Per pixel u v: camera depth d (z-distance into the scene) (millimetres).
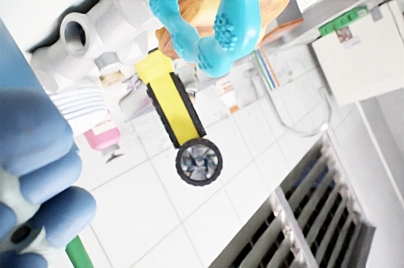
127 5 167
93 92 315
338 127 1602
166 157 722
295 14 421
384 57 1324
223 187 836
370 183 1710
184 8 233
